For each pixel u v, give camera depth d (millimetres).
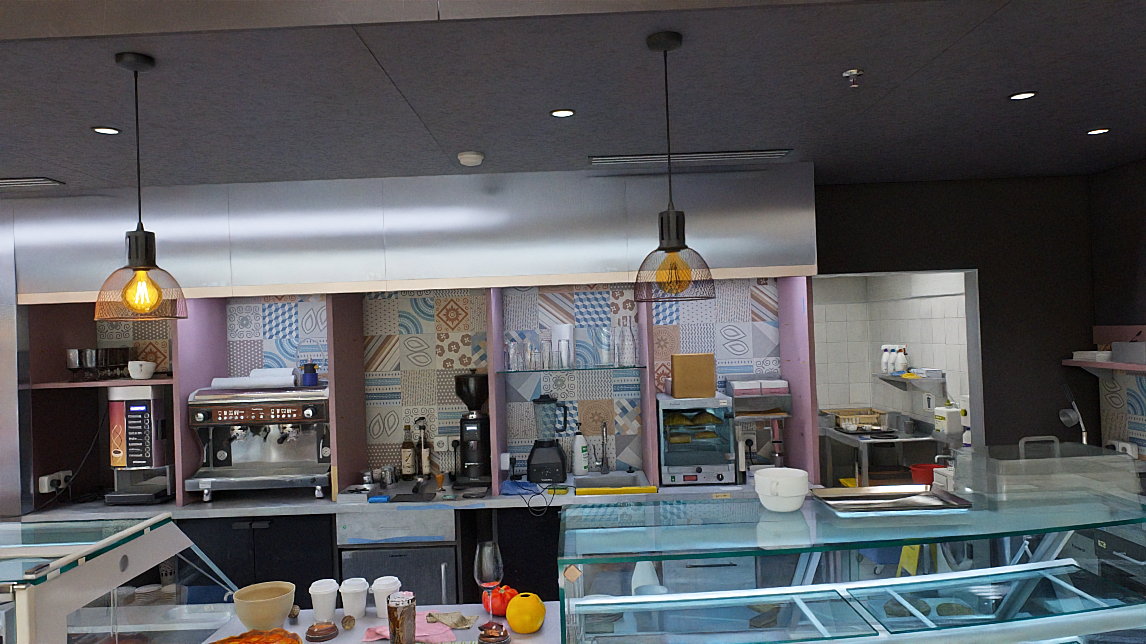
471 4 1744
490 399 3578
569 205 3507
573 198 3507
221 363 4026
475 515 4052
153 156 2963
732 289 4085
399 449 4088
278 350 4100
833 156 3405
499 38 1898
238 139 2759
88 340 4037
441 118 2584
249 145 2849
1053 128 3033
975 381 4125
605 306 4089
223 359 4050
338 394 3637
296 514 3498
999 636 1463
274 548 3527
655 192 3504
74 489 3881
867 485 5749
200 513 3501
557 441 3966
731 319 4083
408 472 4002
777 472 1754
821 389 7234
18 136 2618
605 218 3506
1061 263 4083
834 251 4093
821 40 1990
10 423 3510
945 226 4091
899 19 1869
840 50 2069
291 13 1753
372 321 4098
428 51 1968
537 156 3198
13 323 3516
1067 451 3871
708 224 3503
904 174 3894
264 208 3517
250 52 1932
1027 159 3626
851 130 2949
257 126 2600
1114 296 3929
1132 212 3782
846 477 7221
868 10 1808
